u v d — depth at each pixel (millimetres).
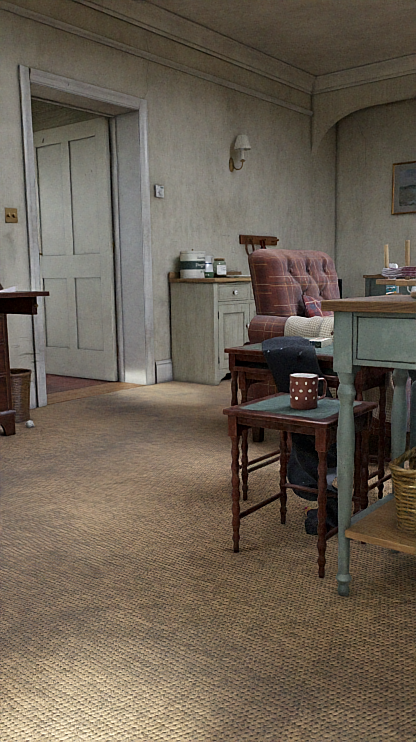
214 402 4264
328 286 3438
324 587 1732
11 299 3252
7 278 3966
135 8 4510
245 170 5728
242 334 5138
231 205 5614
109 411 4034
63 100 4388
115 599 1685
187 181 5153
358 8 4688
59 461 2956
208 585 1753
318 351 2229
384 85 5991
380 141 6622
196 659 1417
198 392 4637
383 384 2327
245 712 1243
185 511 2305
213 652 1442
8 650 1462
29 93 3967
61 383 5134
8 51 3846
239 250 5755
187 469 2803
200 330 4932
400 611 1603
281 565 1866
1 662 1417
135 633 1524
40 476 2738
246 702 1272
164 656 1430
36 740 1177
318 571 1789
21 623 1576
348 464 1622
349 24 4988
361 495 1984
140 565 1881
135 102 4639
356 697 1281
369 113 6658
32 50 3971
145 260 4847
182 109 5042
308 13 4764
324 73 6203
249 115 5708
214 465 2856
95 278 5131
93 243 5095
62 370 5491
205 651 1446
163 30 4780
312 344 2342
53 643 1487
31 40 3960
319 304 3200
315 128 6481
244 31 5097
